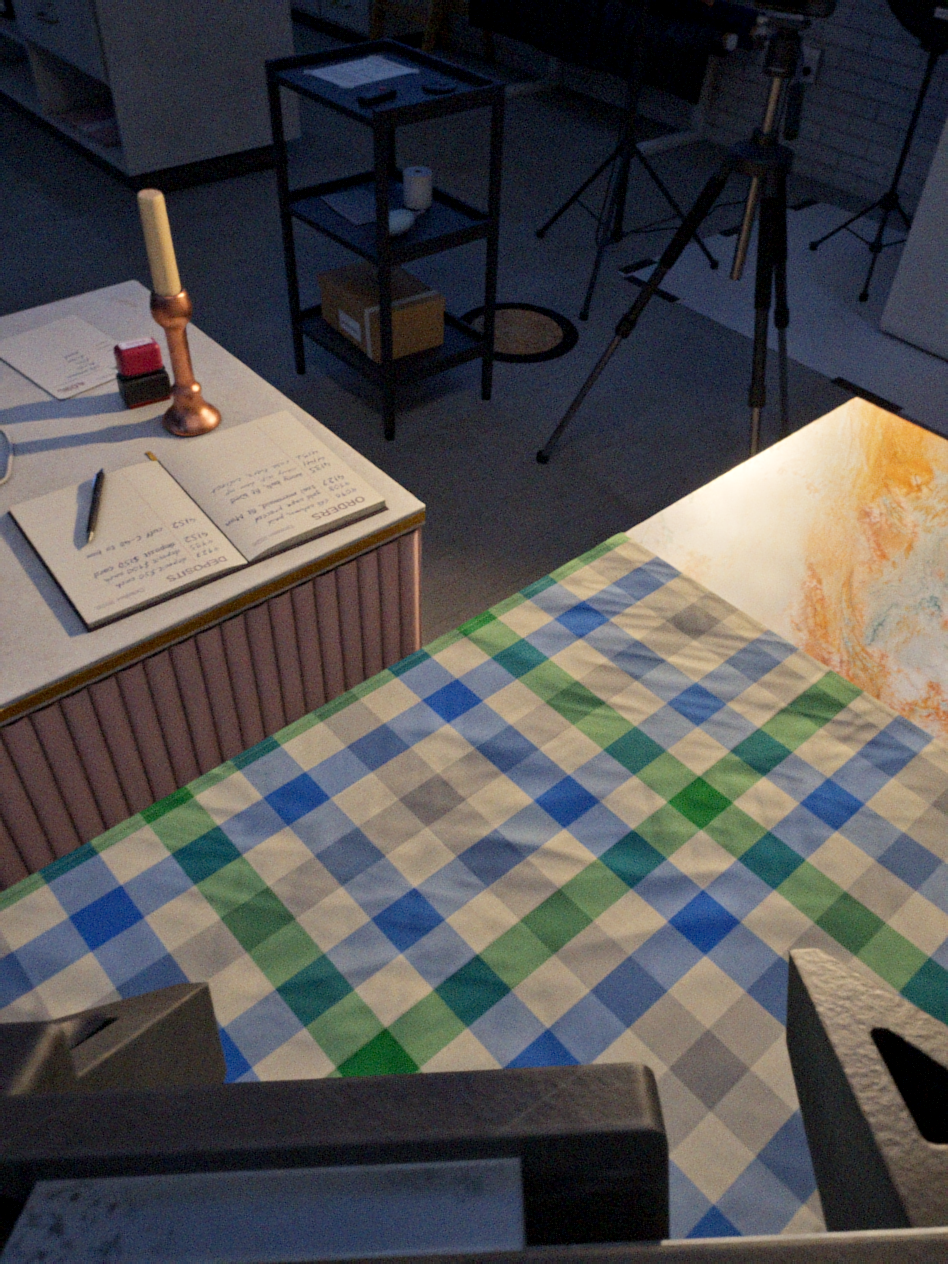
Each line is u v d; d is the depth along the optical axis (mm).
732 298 3307
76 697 1017
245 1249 77
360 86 2274
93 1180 83
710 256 3429
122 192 3782
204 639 1091
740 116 4254
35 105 4098
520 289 3306
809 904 658
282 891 652
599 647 824
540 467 2576
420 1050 580
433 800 708
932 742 762
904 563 917
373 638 1284
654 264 3475
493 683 791
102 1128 85
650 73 4005
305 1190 81
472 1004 601
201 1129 84
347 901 648
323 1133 83
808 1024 132
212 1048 142
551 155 4220
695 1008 604
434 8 4702
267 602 1132
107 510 1161
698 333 3126
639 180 4046
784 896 661
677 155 4270
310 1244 77
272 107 2387
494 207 2438
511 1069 88
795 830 700
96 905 640
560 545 2350
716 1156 544
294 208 2517
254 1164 83
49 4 3492
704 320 3190
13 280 3232
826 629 850
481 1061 577
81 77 4029
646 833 694
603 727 762
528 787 719
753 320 3199
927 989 618
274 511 1163
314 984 607
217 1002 597
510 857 676
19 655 1005
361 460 1268
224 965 614
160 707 1106
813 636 843
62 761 1052
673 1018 599
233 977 609
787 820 705
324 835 684
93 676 1014
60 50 3589
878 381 2947
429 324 2632
